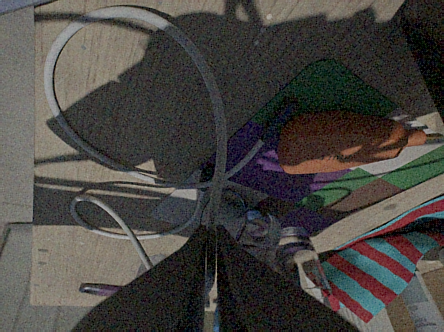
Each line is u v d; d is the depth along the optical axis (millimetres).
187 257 92
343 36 152
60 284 423
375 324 440
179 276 80
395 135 183
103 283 431
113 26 142
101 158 209
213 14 140
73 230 300
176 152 215
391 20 147
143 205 270
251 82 170
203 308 110
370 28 150
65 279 409
